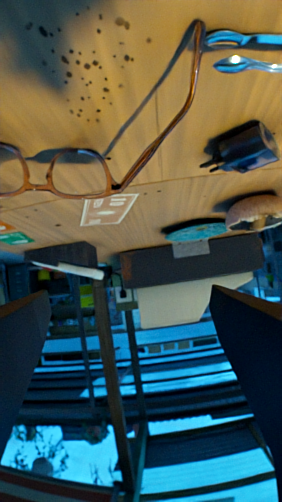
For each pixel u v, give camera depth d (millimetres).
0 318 62
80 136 206
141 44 124
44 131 190
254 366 67
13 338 68
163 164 278
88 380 2818
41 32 105
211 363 5125
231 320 79
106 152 238
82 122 188
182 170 298
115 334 6272
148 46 126
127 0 96
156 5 100
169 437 2419
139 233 587
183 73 150
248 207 389
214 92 170
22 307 73
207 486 1530
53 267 594
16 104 154
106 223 472
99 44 121
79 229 486
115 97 166
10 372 65
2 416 60
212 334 5965
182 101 178
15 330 69
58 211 375
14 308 71
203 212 485
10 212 345
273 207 374
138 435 2128
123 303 1485
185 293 783
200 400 2701
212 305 97
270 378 60
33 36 107
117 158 253
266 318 61
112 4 97
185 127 213
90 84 150
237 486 1488
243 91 170
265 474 1496
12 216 361
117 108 178
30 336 77
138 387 2495
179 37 121
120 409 1441
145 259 774
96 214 410
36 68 129
